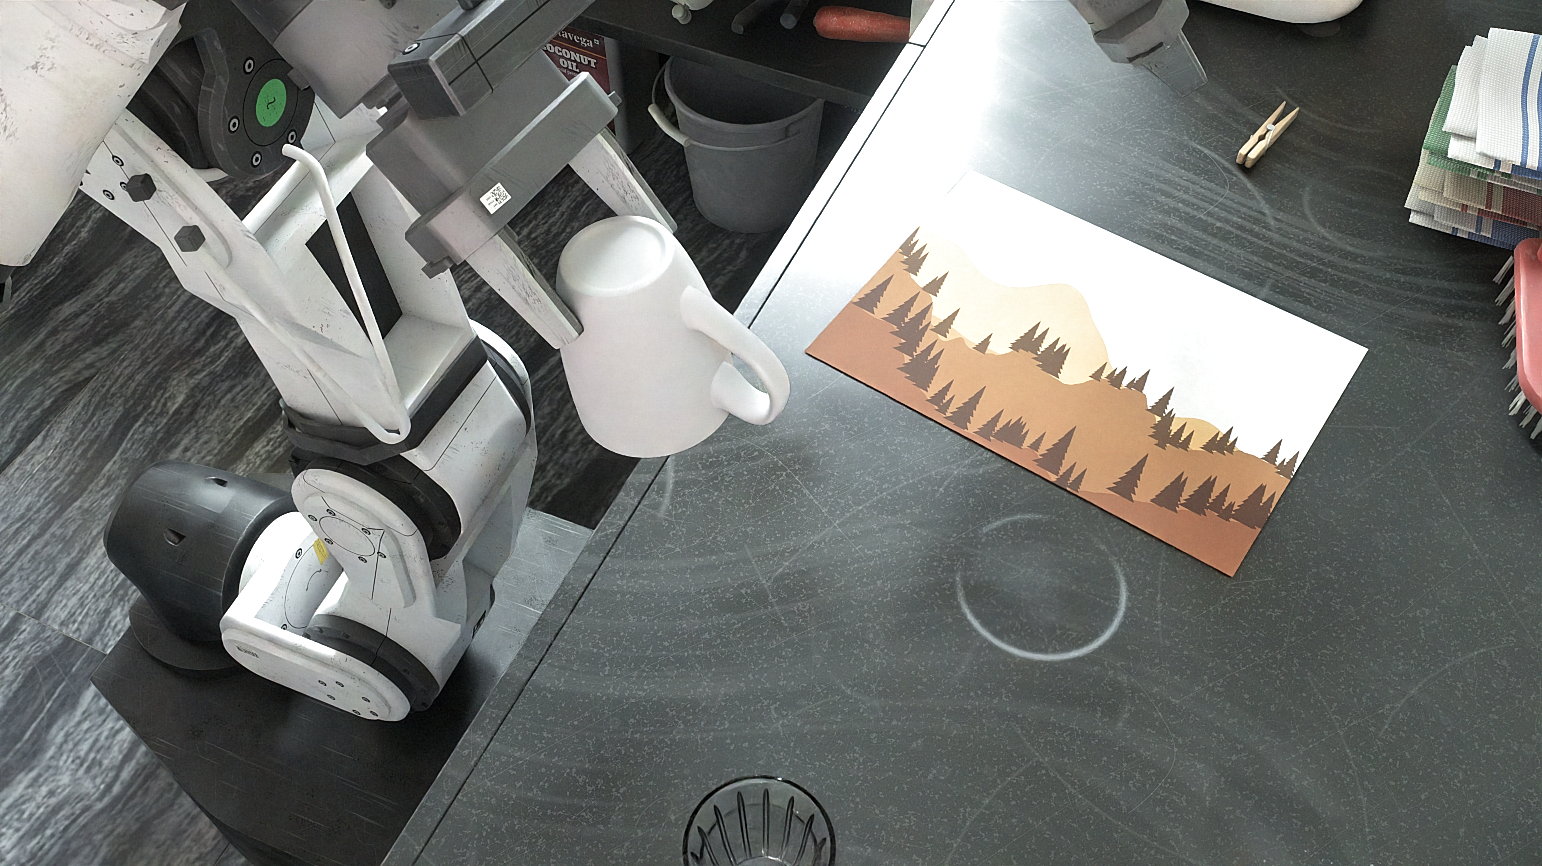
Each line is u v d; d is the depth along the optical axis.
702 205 2.146
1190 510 0.839
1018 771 0.740
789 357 0.915
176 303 2.069
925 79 1.084
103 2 0.565
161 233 0.871
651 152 2.258
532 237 2.144
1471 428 0.875
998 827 0.722
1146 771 0.740
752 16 1.699
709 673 0.777
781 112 2.182
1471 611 0.796
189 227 0.850
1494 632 0.788
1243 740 0.750
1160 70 0.909
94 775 1.619
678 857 0.714
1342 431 0.875
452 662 1.389
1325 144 1.036
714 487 0.853
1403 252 0.968
